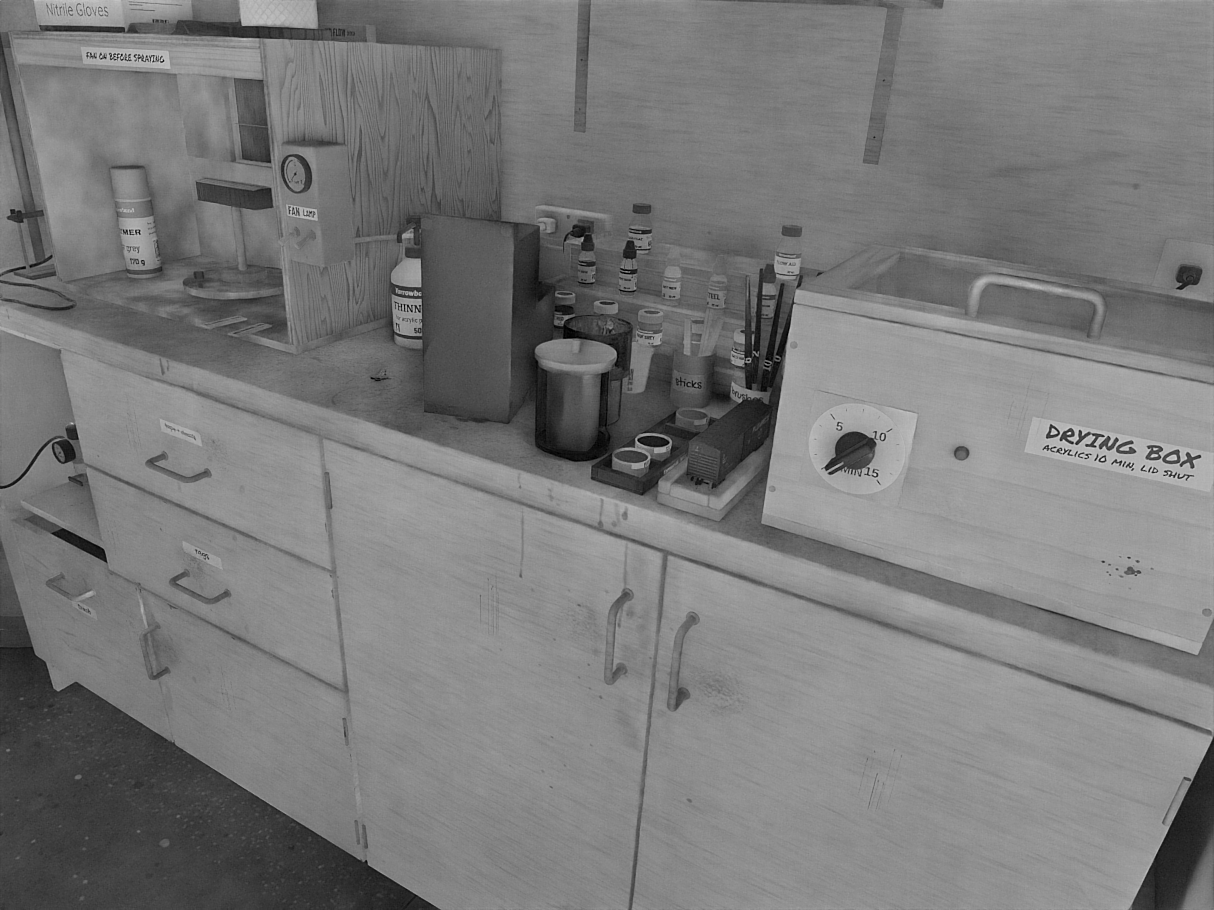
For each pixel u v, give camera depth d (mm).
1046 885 761
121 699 1625
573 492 872
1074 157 1075
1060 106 1063
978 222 1158
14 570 1671
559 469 906
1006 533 707
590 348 924
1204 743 648
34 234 1645
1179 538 641
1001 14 1059
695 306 1221
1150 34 990
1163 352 616
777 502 805
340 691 1227
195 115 1514
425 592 1049
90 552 1739
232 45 1044
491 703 1061
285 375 1113
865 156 1198
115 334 1228
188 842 1504
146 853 1477
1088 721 689
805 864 897
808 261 1294
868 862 854
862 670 779
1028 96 1076
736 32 1227
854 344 715
